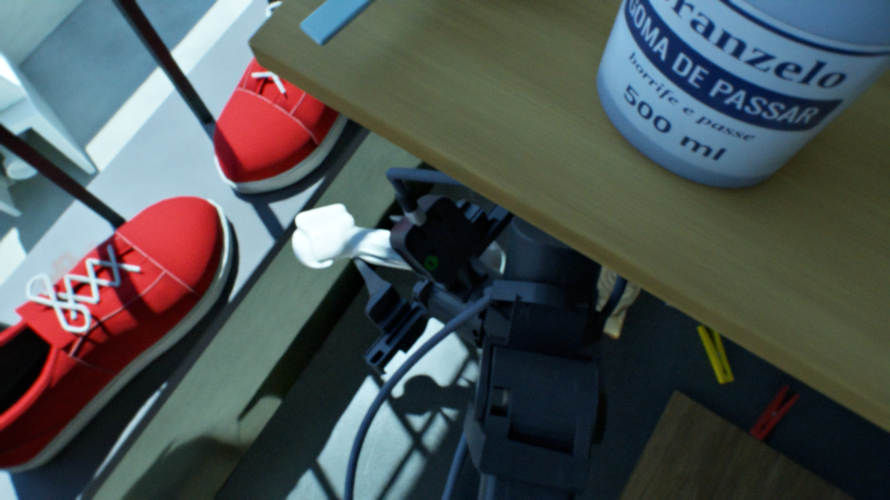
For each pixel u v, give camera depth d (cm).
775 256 26.7
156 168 63.7
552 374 37.3
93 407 54.6
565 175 28.1
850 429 80.4
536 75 29.7
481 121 29.0
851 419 80.7
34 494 54.1
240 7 221.9
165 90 211.8
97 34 219.7
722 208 27.4
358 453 45.1
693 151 25.5
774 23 18.5
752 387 82.3
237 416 84.3
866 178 27.7
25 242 195.6
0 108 170.1
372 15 31.0
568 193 27.8
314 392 83.4
